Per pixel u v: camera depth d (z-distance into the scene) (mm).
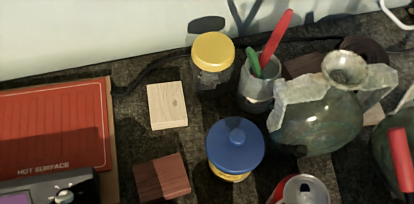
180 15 580
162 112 556
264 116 584
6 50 546
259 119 581
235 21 627
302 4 636
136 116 575
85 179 474
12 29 515
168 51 640
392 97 610
